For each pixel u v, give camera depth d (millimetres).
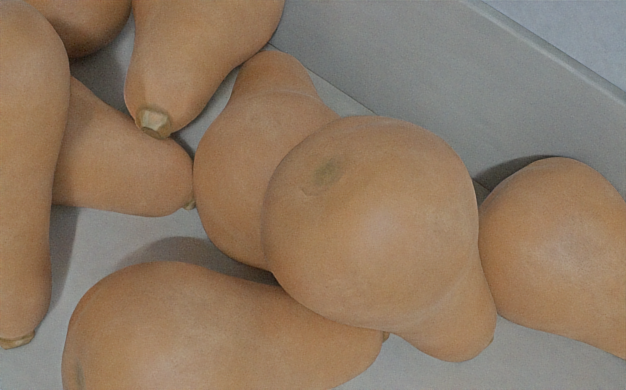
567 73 393
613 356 406
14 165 295
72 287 374
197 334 294
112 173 374
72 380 310
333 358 341
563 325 376
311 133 358
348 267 296
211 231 375
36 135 295
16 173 298
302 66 436
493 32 404
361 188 296
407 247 295
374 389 374
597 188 369
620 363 405
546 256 359
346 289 301
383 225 293
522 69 405
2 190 298
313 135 326
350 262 296
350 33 450
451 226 301
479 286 346
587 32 387
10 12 296
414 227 295
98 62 453
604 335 379
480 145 440
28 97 288
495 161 440
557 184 366
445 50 424
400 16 428
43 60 293
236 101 381
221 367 296
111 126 375
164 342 290
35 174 305
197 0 395
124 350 289
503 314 386
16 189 302
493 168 443
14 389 342
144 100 371
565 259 358
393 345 388
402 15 427
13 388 342
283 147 353
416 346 361
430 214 297
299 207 305
